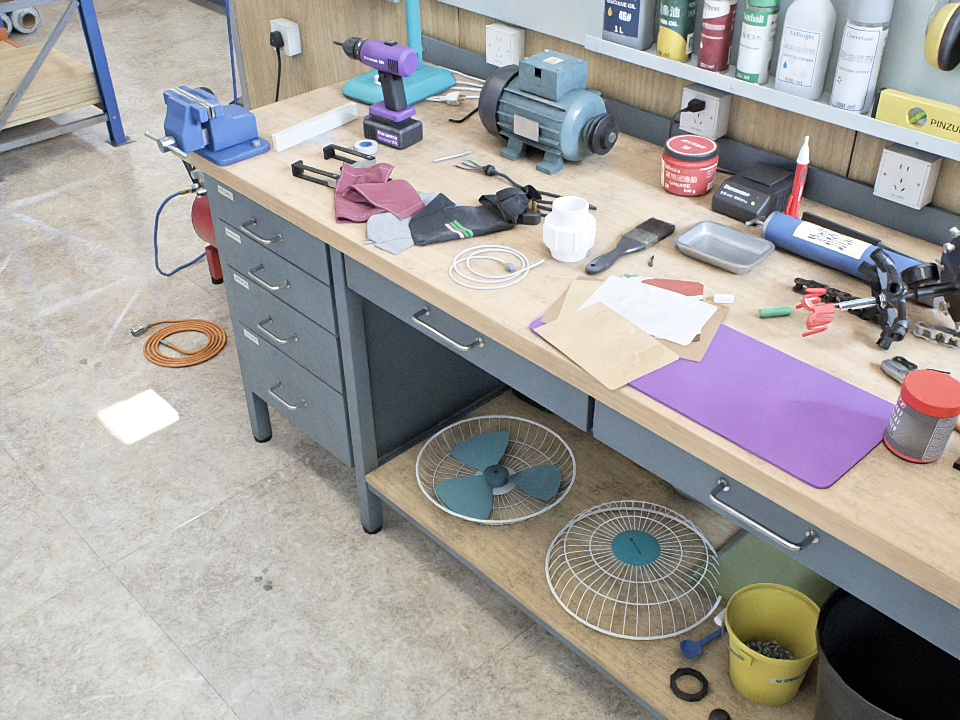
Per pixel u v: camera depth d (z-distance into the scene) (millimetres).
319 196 1964
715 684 1831
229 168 2074
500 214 1867
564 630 1934
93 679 2099
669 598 1993
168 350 3062
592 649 1897
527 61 1995
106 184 4003
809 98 1756
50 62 4272
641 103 2142
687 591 2007
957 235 1469
